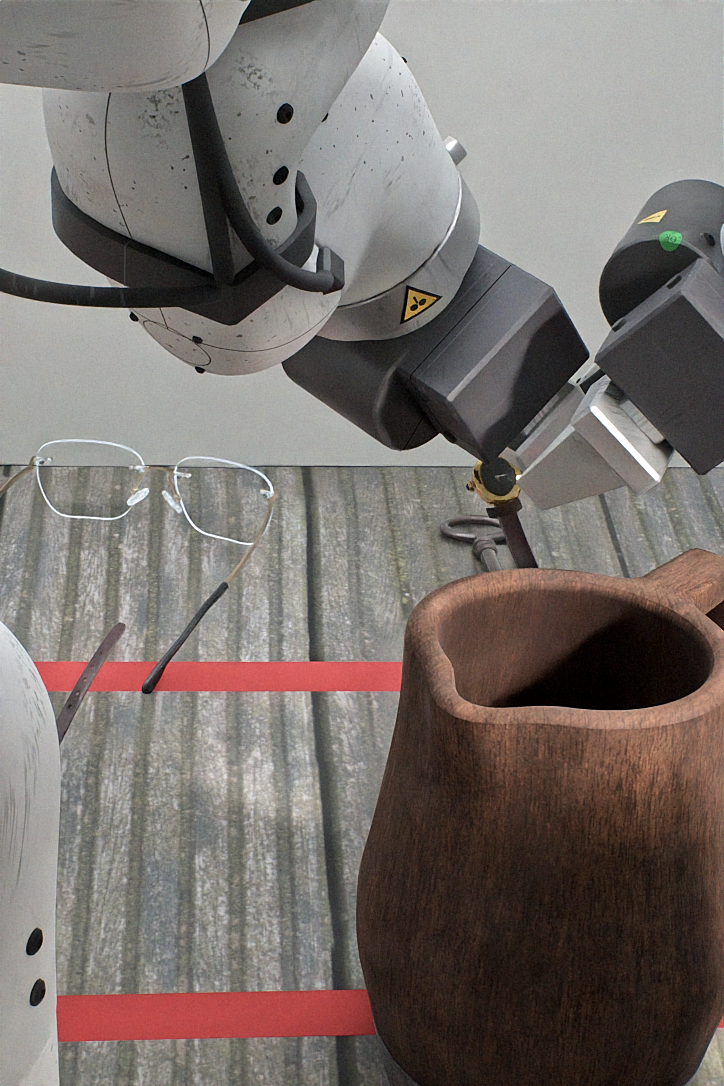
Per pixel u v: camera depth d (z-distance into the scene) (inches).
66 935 33.69
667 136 44.36
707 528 45.60
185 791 37.02
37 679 18.07
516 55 43.40
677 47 43.50
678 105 44.07
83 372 46.09
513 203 44.85
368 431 32.16
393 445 32.27
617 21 43.19
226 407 46.65
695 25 43.31
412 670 27.77
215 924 34.03
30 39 19.76
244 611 42.13
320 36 25.17
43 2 19.41
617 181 44.75
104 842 35.73
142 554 43.90
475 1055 28.53
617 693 30.55
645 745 26.64
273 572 43.45
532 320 31.11
